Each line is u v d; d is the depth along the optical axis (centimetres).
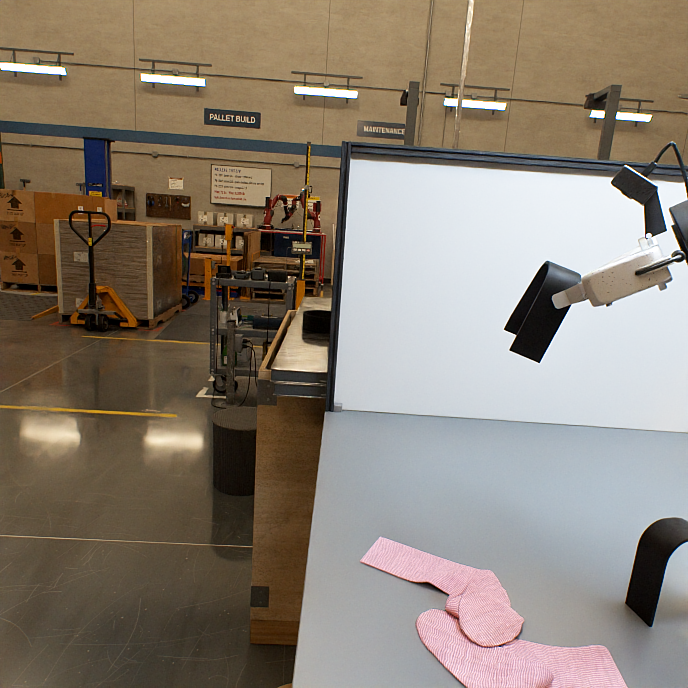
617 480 99.2
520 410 125.8
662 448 116.1
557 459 106.6
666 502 92.1
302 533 160.7
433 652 55.9
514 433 118.7
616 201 114.8
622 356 122.7
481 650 56.3
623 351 122.4
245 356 414.8
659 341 121.8
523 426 123.4
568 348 122.3
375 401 125.5
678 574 72.3
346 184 112.4
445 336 121.8
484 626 58.5
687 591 68.9
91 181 870.6
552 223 116.0
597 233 116.4
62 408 349.6
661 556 60.6
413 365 123.4
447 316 120.8
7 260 712.1
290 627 168.2
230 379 371.7
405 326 121.4
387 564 69.6
